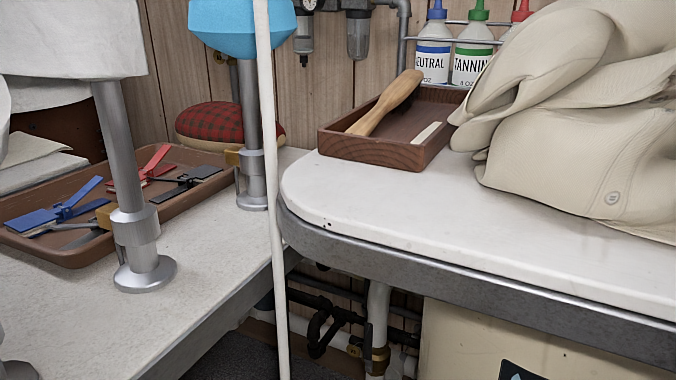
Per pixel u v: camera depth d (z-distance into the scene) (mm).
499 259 332
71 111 1069
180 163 852
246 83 634
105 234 564
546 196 366
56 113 1039
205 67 1162
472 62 710
